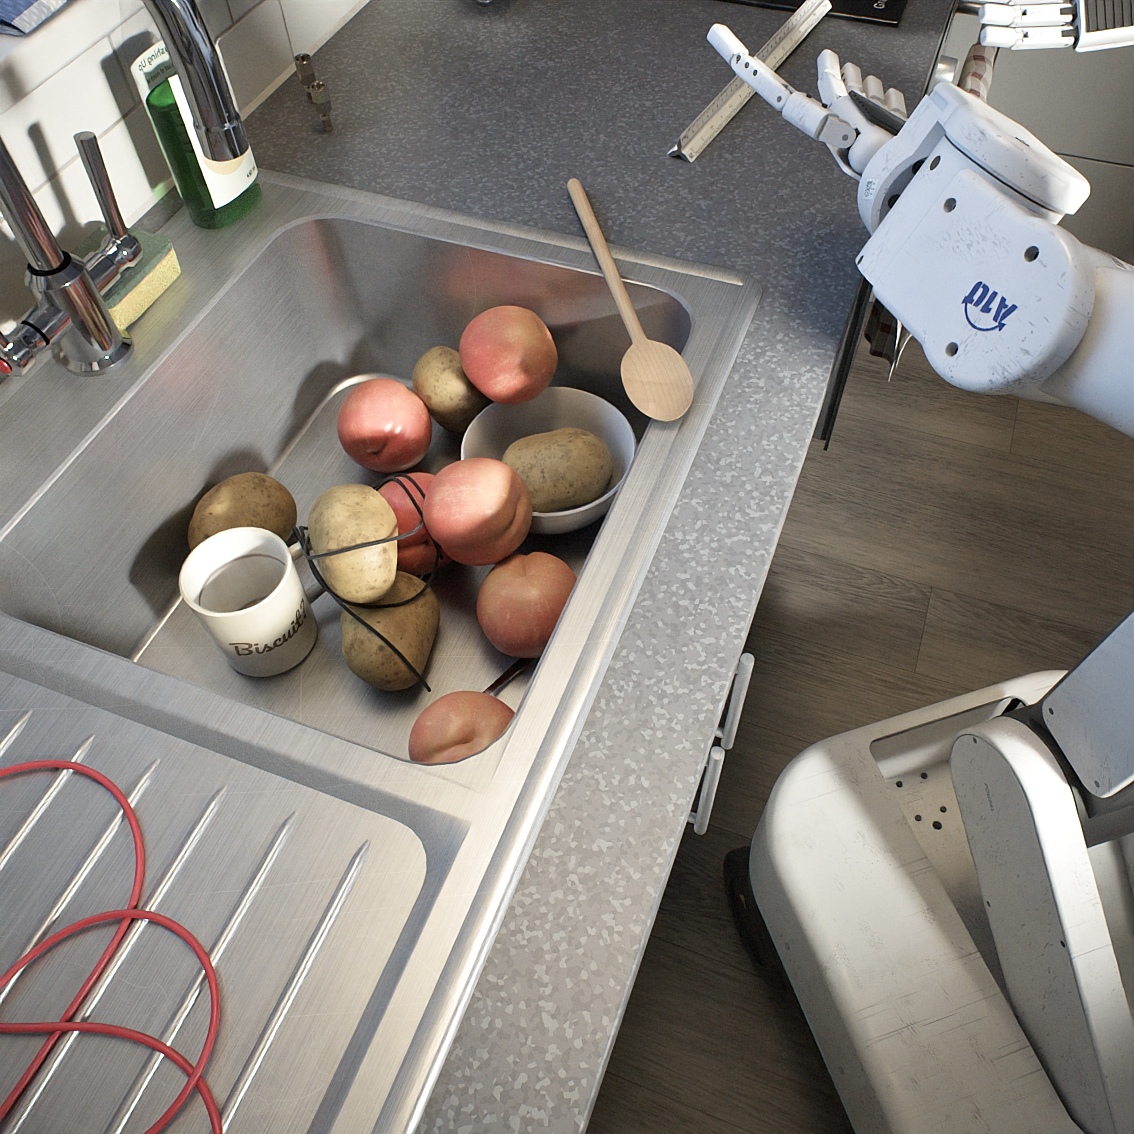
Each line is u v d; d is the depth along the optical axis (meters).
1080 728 0.799
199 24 0.477
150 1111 0.445
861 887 1.018
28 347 0.664
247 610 0.692
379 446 0.838
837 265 0.787
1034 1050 0.933
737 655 0.576
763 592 1.696
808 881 1.023
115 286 0.734
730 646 0.579
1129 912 0.972
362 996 0.472
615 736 0.546
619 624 0.586
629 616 0.593
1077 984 0.830
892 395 1.971
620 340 0.828
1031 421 1.920
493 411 0.856
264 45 0.942
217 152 0.521
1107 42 0.868
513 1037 0.456
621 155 0.887
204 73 0.490
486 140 0.907
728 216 0.829
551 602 0.721
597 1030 0.457
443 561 0.794
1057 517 1.778
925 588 1.693
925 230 0.486
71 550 0.699
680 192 0.851
